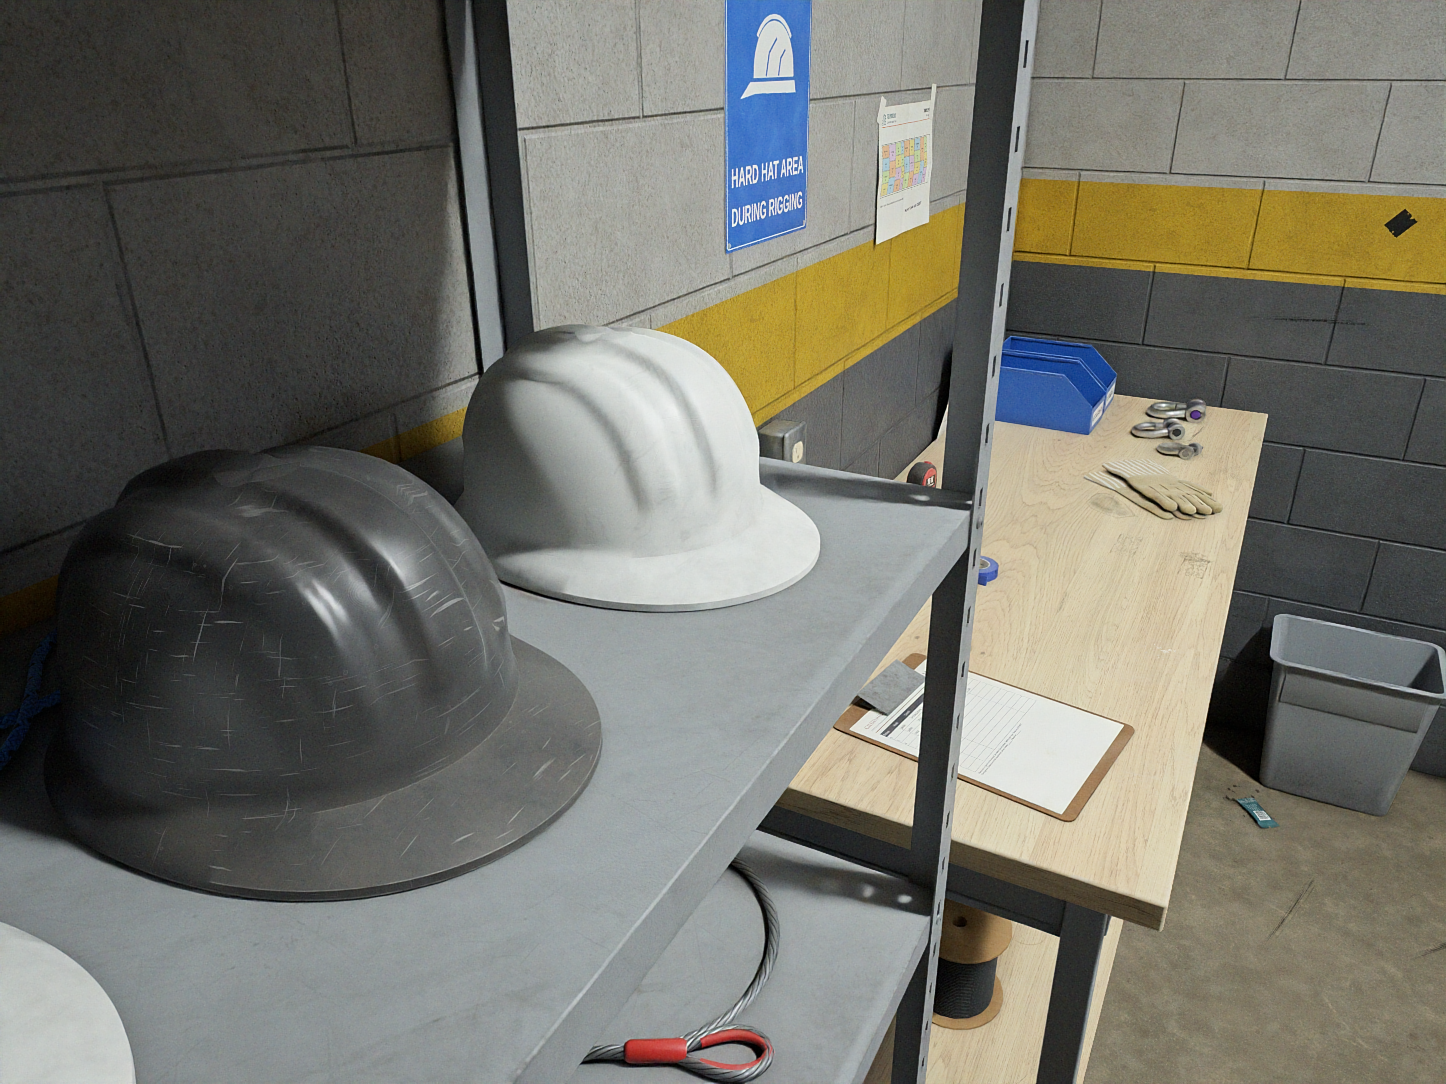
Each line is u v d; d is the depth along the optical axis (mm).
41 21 588
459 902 429
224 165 703
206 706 429
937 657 892
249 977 395
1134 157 2497
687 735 533
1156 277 2572
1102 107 2489
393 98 819
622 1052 816
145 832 446
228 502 466
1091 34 2443
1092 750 1309
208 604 430
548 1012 380
